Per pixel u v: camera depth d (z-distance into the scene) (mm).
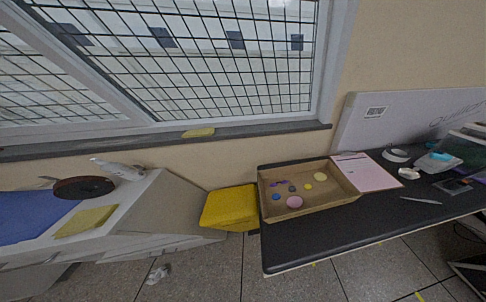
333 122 636
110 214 409
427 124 713
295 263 302
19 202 441
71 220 385
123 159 537
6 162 418
